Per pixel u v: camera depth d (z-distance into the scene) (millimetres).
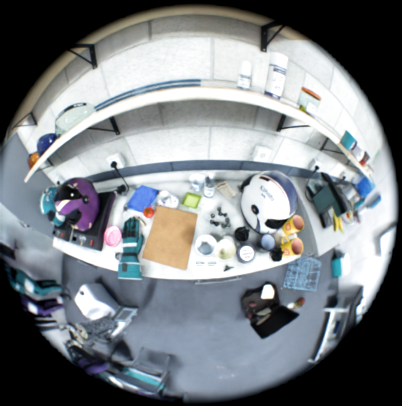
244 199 500
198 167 640
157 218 565
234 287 1048
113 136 406
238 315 852
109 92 220
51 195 359
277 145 476
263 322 645
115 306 792
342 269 592
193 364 424
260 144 488
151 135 445
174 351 569
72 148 372
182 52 141
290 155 517
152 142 478
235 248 494
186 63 184
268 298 904
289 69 116
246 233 457
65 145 332
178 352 562
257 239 475
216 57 159
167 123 403
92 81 137
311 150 444
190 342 670
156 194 635
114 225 527
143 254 480
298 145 443
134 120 364
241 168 645
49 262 696
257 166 623
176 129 433
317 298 679
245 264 452
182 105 338
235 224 555
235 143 498
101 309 645
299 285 907
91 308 560
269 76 142
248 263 424
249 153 545
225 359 456
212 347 612
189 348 611
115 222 567
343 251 790
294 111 145
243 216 575
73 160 444
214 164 622
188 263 467
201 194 650
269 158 561
